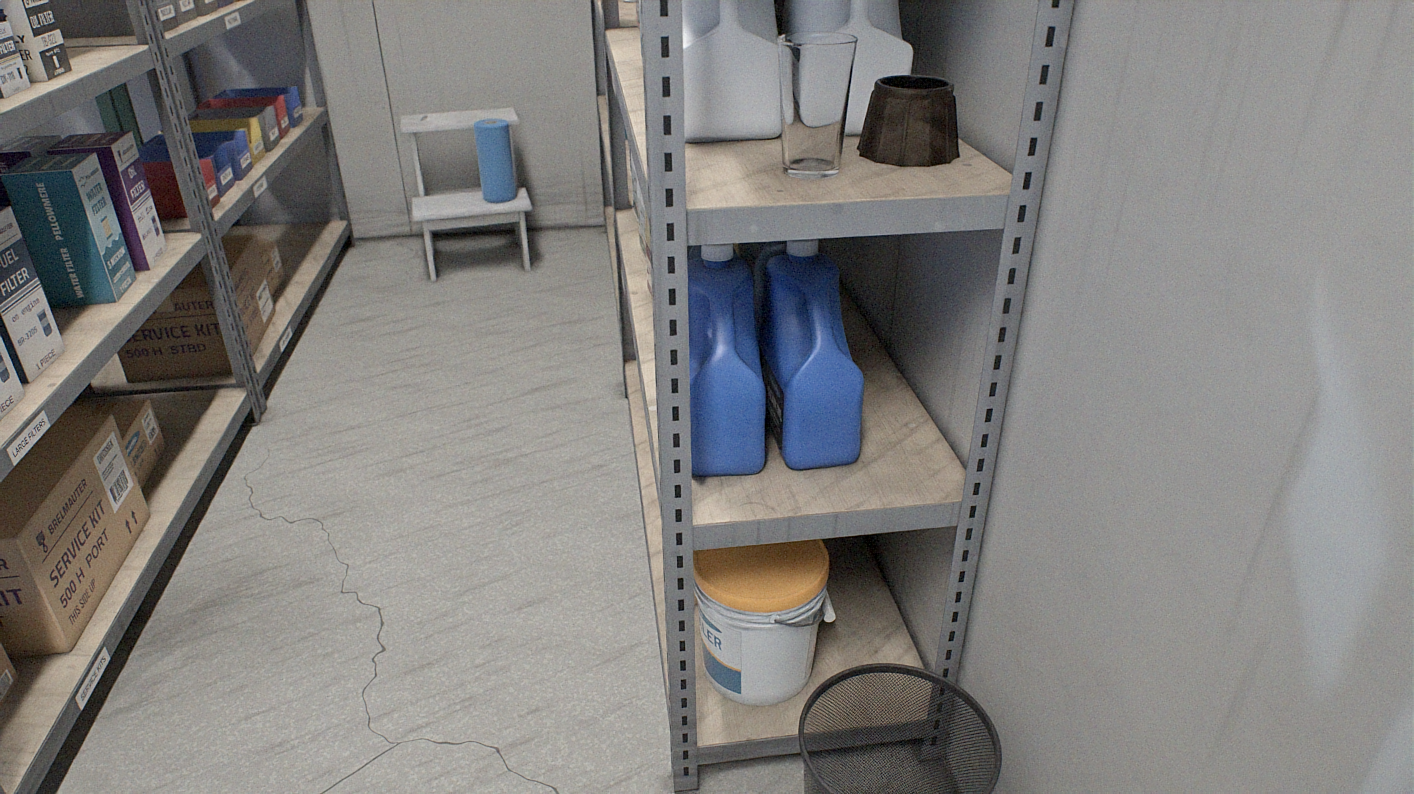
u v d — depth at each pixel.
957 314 1.326
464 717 1.606
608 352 2.803
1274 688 0.733
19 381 1.509
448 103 3.465
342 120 3.443
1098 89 0.921
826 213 1.027
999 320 1.123
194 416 2.297
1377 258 0.605
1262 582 0.739
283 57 3.309
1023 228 1.066
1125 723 0.958
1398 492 0.603
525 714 1.611
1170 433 0.847
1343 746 0.664
